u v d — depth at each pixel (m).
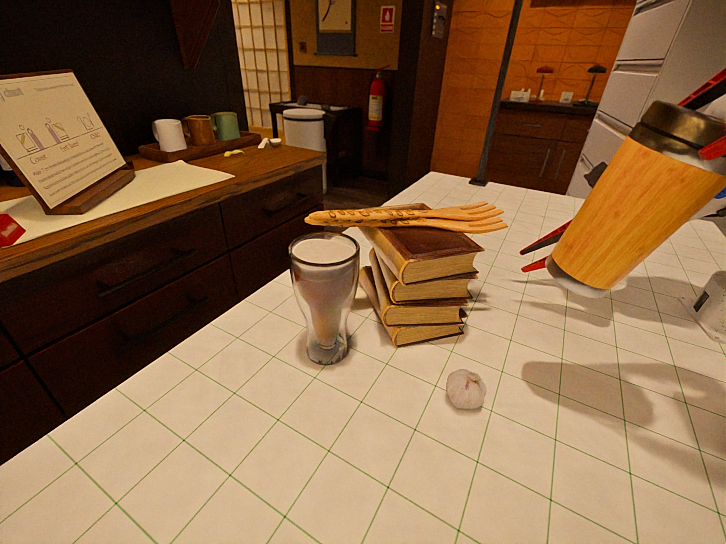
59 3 0.715
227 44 1.068
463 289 0.487
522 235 0.870
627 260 0.315
